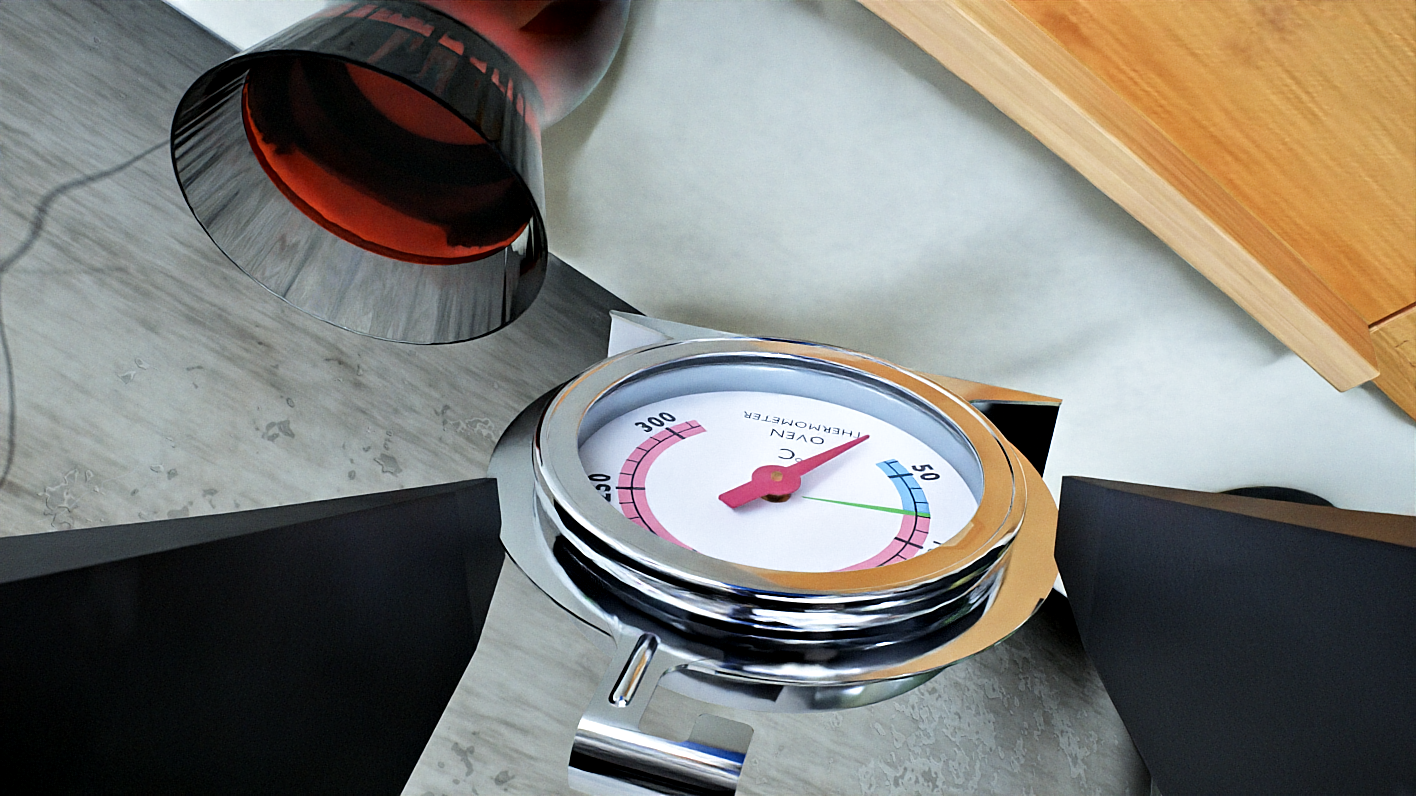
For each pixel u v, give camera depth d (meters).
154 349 0.316
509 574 0.368
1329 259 0.242
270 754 0.073
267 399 0.335
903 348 0.324
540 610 0.370
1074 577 0.109
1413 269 0.238
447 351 0.386
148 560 0.061
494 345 0.401
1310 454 0.326
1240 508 0.079
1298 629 0.069
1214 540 0.079
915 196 0.275
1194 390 0.313
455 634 0.104
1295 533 0.069
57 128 0.320
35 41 0.325
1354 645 0.062
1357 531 0.064
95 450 0.294
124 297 0.316
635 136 0.276
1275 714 0.071
